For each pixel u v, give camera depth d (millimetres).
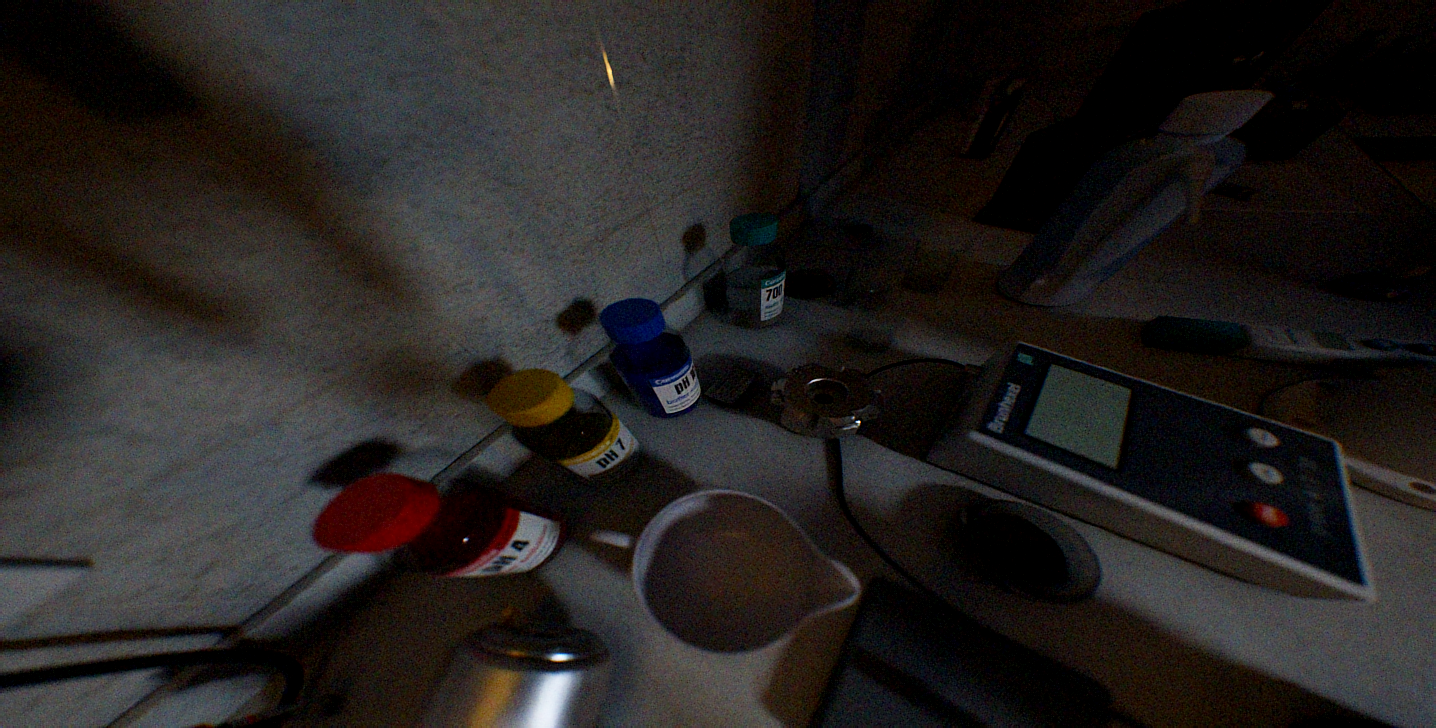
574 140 216
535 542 210
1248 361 272
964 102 946
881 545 217
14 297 105
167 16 104
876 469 252
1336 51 716
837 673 171
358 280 166
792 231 527
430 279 190
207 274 131
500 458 274
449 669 145
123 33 100
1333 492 176
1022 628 181
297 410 171
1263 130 471
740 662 187
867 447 266
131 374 128
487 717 129
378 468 215
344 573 216
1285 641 165
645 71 232
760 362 347
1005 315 346
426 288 190
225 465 160
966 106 915
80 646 150
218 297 136
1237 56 351
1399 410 194
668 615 181
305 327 159
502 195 198
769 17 299
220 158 122
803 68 374
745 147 358
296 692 197
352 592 227
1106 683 163
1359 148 480
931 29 633
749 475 263
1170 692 159
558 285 257
